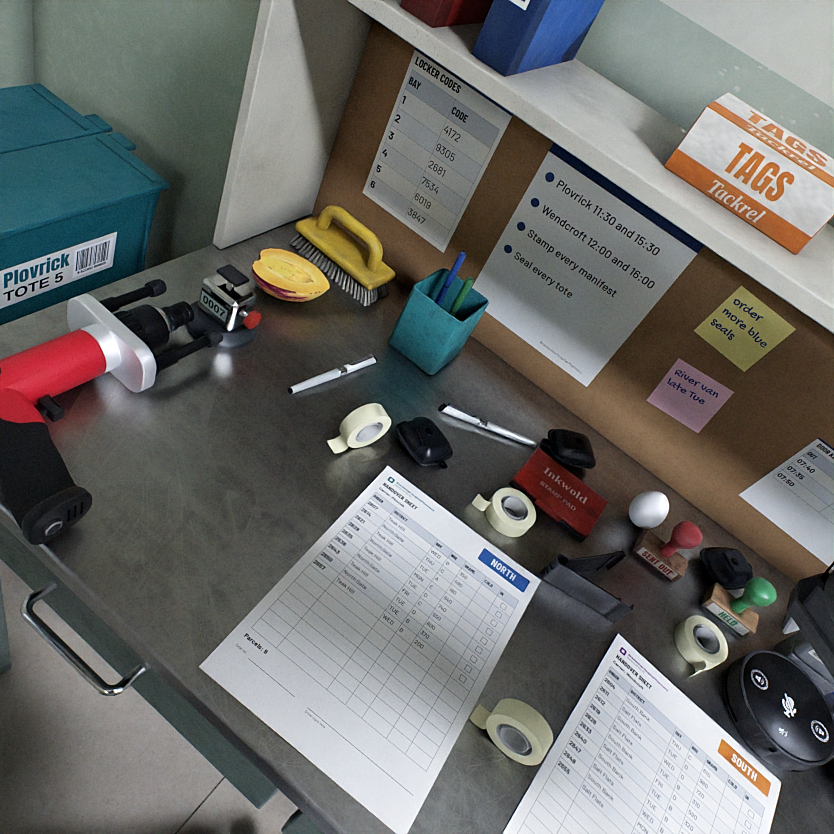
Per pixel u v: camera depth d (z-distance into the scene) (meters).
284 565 0.635
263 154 0.836
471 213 0.888
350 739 0.554
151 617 0.560
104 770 1.117
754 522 0.882
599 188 0.784
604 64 0.747
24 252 0.945
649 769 0.637
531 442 0.867
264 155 0.839
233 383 0.757
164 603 0.571
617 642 0.717
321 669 0.583
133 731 1.169
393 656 0.615
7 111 1.049
